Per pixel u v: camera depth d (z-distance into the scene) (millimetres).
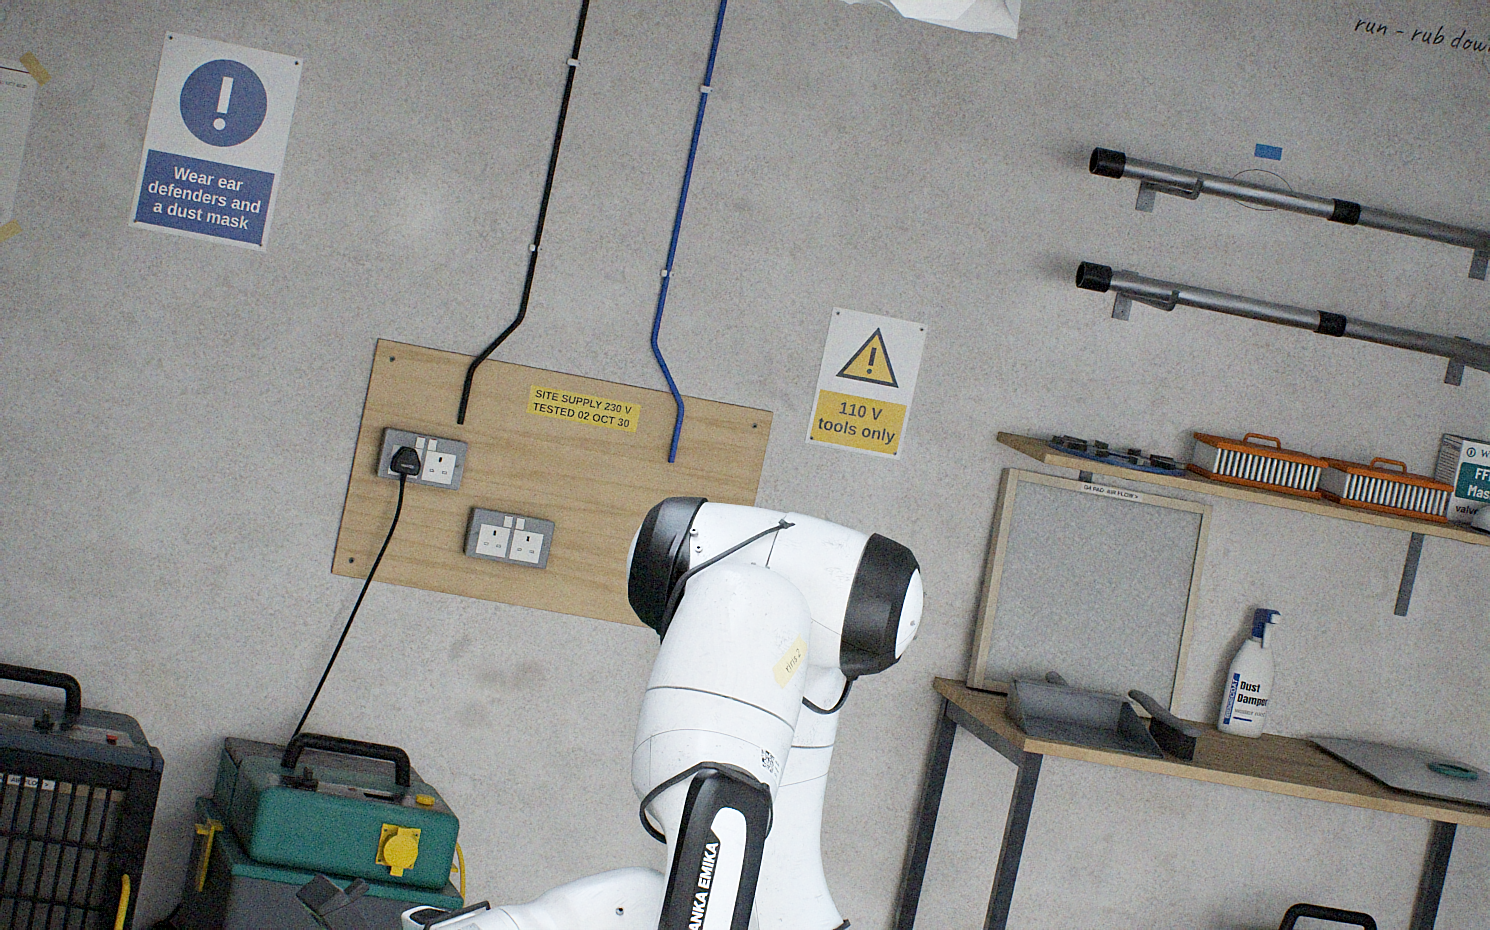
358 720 7710
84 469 7529
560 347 7696
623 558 7763
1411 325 8073
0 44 7387
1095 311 7923
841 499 7861
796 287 7782
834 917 3327
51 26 7403
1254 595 8079
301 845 7169
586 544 7743
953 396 7883
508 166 7626
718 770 3021
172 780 7647
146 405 7538
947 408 7883
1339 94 7972
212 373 7557
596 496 7734
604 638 7795
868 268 7809
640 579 3205
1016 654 7893
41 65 7407
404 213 7595
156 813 7649
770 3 7694
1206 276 7963
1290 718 8133
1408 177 8028
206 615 7618
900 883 7998
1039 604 7904
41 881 7165
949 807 7999
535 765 7800
